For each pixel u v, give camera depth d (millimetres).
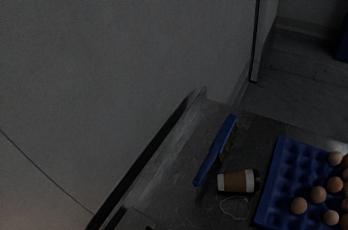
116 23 380
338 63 2281
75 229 450
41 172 327
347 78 2039
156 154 561
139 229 408
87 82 371
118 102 472
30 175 306
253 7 1450
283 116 1730
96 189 490
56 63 296
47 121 315
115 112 474
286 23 2761
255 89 2024
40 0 229
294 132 628
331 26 2387
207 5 715
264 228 441
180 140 662
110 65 410
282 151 555
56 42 281
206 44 827
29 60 251
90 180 461
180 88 742
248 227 450
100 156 471
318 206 428
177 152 630
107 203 551
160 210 508
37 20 238
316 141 591
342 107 1720
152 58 533
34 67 262
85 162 430
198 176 484
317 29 2535
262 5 1476
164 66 599
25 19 222
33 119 288
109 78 420
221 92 1280
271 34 2322
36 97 282
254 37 1737
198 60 806
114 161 527
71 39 304
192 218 485
